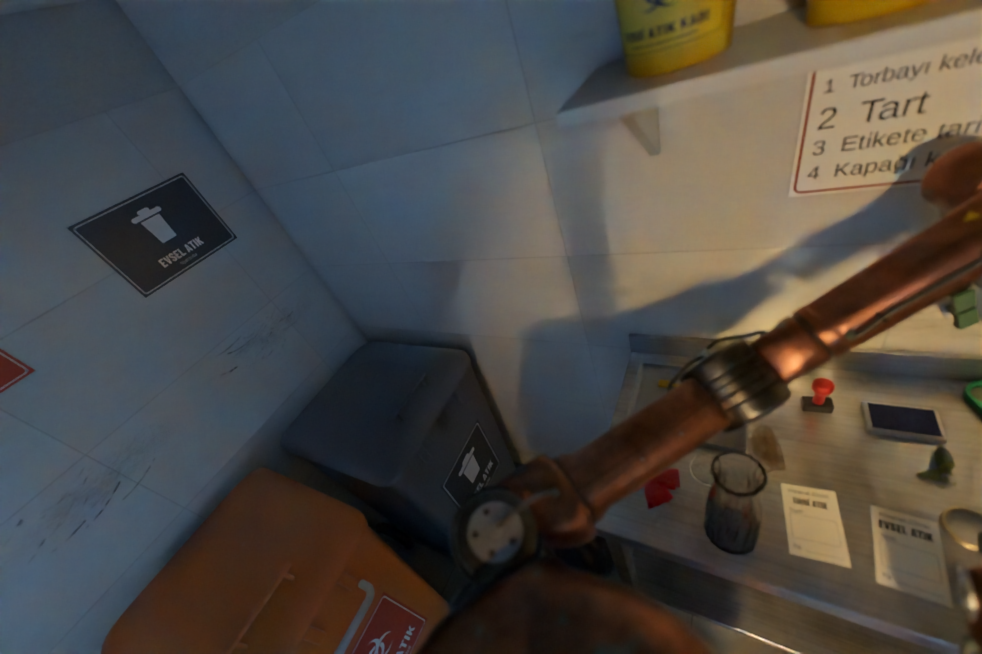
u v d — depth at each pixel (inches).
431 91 30.29
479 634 13.02
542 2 23.48
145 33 38.34
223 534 39.36
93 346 37.26
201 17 34.33
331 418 47.41
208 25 34.61
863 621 21.55
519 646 12.41
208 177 44.43
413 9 26.72
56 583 36.18
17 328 33.20
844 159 22.60
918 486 24.59
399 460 40.20
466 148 32.49
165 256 41.43
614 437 18.72
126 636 34.47
